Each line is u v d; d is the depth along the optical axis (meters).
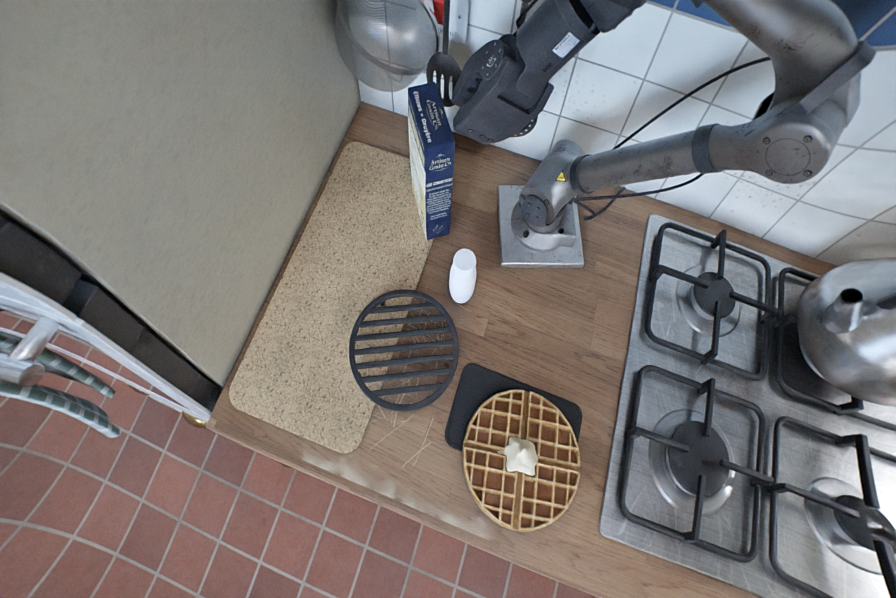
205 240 0.604
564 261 0.826
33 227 0.387
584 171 0.679
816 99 0.425
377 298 0.779
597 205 0.888
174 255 0.554
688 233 0.848
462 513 0.684
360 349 0.746
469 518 0.682
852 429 0.738
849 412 0.725
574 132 0.840
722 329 0.792
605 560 0.666
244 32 0.562
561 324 0.797
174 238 0.546
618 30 0.666
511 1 0.690
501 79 0.567
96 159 0.412
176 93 0.484
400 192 0.881
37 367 0.469
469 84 0.636
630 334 0.788
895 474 0.716
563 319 0.800
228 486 1.547
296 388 0.740
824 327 0.698
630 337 0.786
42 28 0.355
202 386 0.712
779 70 0.442
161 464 1.563
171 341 0.591
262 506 1.528
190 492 1.535
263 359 0.756
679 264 0.839
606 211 0.883
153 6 0.426
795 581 0.640
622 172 0.630
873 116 0.642
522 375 0.762
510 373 0.763
